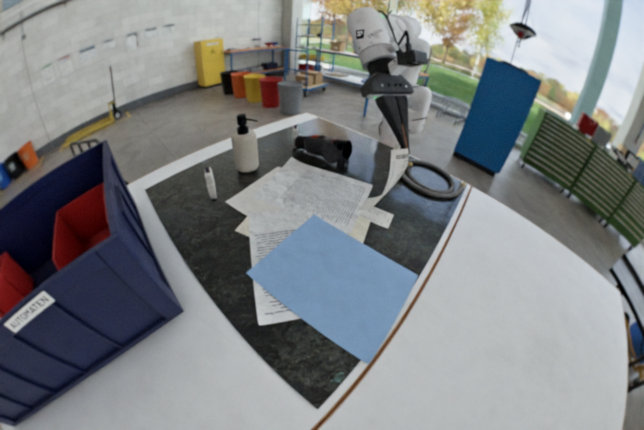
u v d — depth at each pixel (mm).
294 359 313
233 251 454
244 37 4962
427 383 288
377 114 3750
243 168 644
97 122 3158
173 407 219
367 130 3127
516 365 289
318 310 378
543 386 241
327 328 356
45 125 2173
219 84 4916
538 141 2593
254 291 394
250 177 648
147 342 285
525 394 240
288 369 300
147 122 3125
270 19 5124
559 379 240
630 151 1471
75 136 2708
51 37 1343
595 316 330
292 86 3011
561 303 381
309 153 776
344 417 250
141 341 283
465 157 2749
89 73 2539
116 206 246
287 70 5951
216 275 408
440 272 457
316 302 390
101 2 1789
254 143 613
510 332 344
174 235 464
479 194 701
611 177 1763
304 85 4170
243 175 653
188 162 694
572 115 3317
